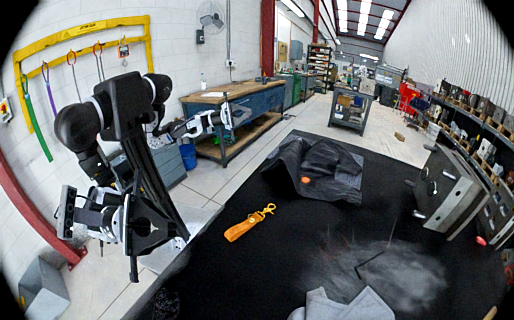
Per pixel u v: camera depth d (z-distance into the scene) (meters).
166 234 0.163
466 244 0.207
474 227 0.236
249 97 1.963
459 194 0.208
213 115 0.530
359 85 2.408
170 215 0.592
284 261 0.287
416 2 3.165
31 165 0.402
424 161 2.276
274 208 0.390
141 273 0.900
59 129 0.147
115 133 0.292
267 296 0.231
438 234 0.274
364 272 0.249
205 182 1.797
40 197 0.499
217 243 0.316
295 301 0.221
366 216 0.365
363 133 3.069
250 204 0.407
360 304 0.196
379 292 0.207
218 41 1.870
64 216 0.124
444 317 0.095
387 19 7.313
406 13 4.947
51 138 0.562
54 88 0.460
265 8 2.269
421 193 0.366
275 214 0.382
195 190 1.689
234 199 0.419
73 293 0.499
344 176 0.493
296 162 0.430
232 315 0.200
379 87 6.422
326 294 0.226
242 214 0.381
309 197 0.419
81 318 0.372
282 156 0.421
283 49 3.694
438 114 3.143
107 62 0.815
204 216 0.870
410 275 0.214
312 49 6.174
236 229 0.324
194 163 1.978
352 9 8.263
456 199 0.217
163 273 0.247
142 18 0.843
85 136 0.207
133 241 0.162
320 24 6.624
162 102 0.460
